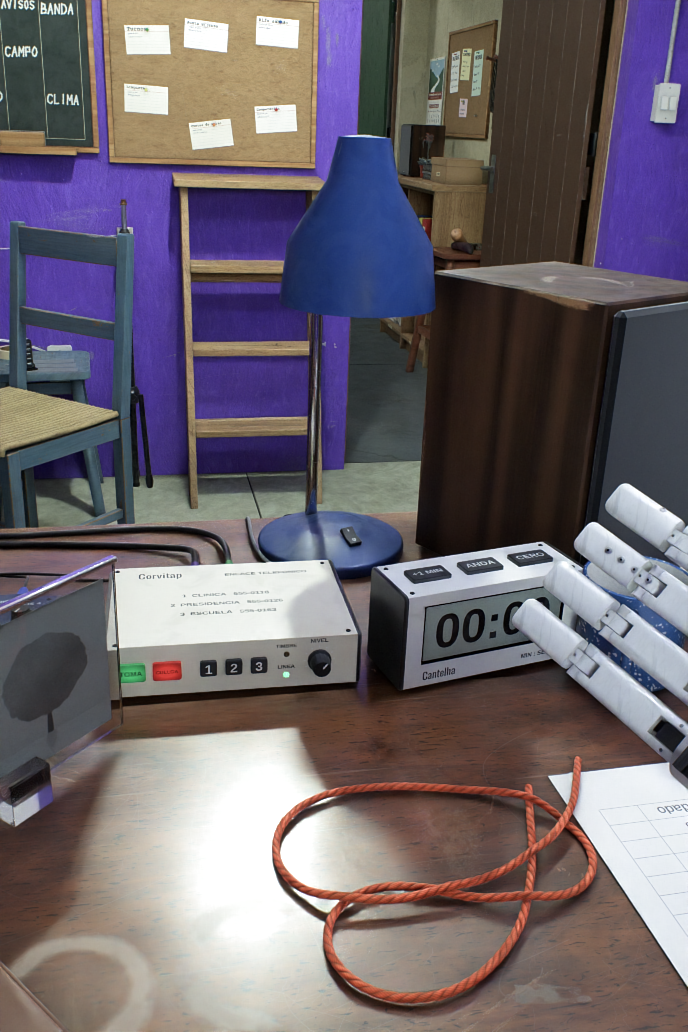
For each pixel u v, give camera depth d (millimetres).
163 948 484
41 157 2889
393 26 6459
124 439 2469
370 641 742
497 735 665
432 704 698
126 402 2444
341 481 3339
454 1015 453
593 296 755
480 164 4682
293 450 3394
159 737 649
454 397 872
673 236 3376
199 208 3031
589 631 722
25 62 2776
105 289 3066
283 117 2967
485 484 865
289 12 2863
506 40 3922
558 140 3529
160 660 678
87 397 3108
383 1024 447
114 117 2875
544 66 3606
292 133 2990
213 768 620
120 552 924
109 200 2971
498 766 633
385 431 3912
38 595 548
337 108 3002
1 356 2916
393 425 3995
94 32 2794
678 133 3244
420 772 624
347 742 651
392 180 781
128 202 2984
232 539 963
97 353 3136
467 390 858
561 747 655
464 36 5062
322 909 511
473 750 648
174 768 618
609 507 388
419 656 701
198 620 710
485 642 724
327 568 801
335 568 880
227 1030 441
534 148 3726
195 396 3253
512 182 3940
